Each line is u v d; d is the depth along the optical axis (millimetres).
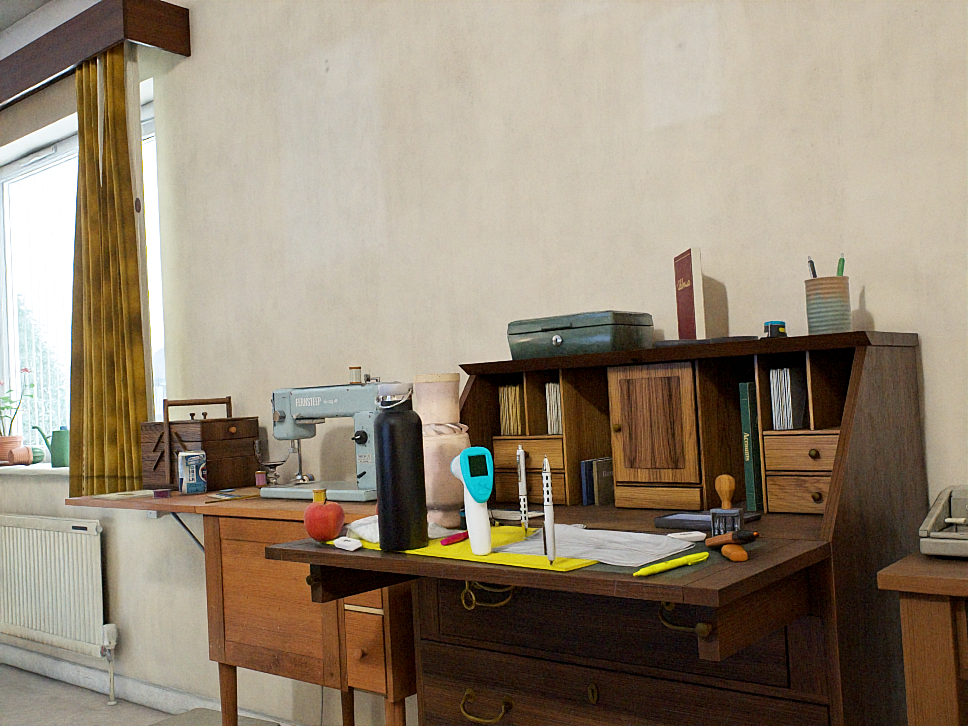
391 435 1413
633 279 2028
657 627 1475
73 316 3177
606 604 1533
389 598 1861
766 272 1840
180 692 3110
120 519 3352
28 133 3771
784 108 1815
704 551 1284
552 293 2162
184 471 2537
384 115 2501
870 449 1446
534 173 2192
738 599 1164
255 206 2852
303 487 2262
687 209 1946
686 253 1810
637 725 1498
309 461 2703
